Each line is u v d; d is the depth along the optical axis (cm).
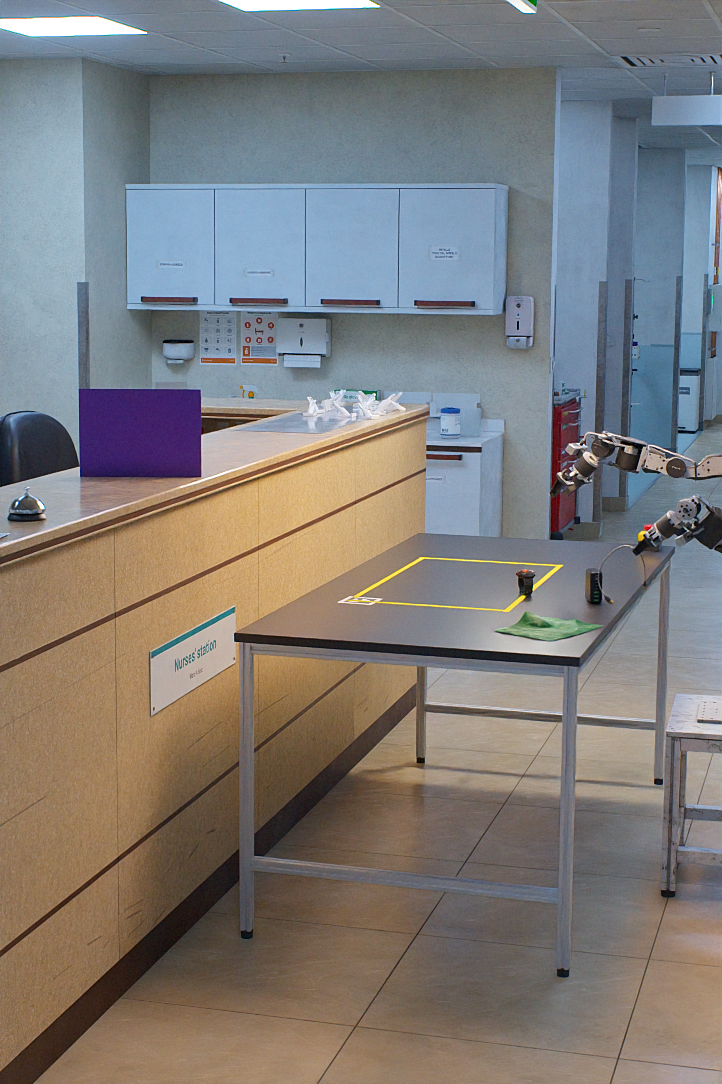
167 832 455.7
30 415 636.3
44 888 386.4
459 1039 410.7
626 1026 418.4
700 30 769.6
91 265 912.7
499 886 448.1
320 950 462.8
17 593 367.1
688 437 1817.5
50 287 911.4
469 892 450.6
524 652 437.7
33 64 897.0
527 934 475.0
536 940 470.8
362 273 922.3
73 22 758.3
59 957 395.6
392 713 679.7
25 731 373.7
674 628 872.1
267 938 470.7
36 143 902.5
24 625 370.9
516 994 436.1
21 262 913.6
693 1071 395.5
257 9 714.0
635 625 878.5
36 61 896.3
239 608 501.3
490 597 508.6
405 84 938.0
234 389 986.2
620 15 724.5
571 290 1134.7
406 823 567.5
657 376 1608.6
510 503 954.7
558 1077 392.0
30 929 380.4
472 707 626.9
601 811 581.5
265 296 937.6
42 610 378.9
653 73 947.7
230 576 492.8
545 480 948.0
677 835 502.5
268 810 535.6
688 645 833.8
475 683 755.7
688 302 1871.9
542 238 930.6
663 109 942.5
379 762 636.0
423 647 444.0
